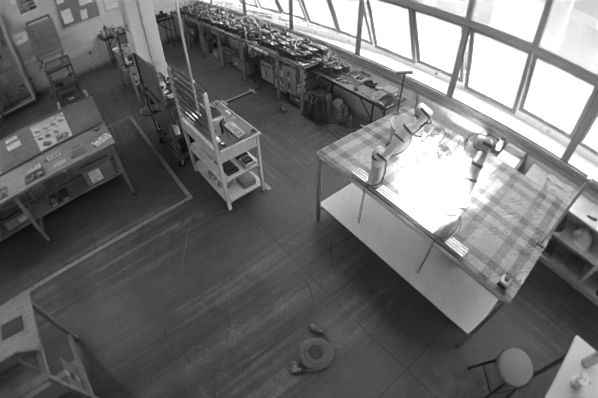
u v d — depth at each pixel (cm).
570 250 294.1
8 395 144.0
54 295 280.4
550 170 285.1
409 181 257.0
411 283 267.8
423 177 260.1
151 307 277.8
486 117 324.5
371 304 279.6
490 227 221.8
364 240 301.1
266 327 266.9
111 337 255.0
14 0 468.9
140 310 275.2
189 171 406.8
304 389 229.9
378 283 294.1
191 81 266.5
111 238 332.8
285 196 373.6
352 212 325.3
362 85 414.8
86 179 358.8
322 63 437.2
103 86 601.6
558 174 279.2
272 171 403.4
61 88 503.0
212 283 296.8
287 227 342.5
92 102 340.0
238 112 501.0
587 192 258.6
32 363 161.3
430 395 220.6
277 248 324.2
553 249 298.1
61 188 365.4
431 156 278.9
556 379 155.1
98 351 244.9
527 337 244.5
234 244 328.1
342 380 234.0
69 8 556.0
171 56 685.5
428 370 234.9
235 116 343.4
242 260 314.7
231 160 354.5
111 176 378.2
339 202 335.0
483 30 278.4
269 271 305.9
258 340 258.7
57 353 239.2
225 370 240.3
